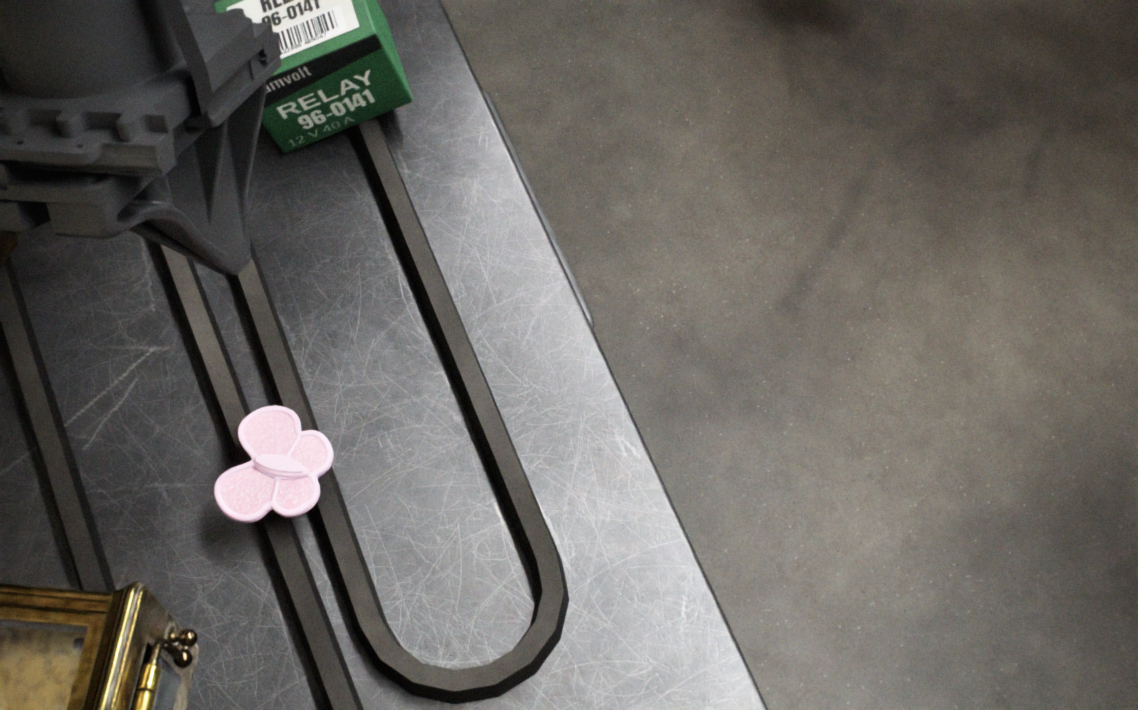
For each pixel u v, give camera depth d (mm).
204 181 534
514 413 661
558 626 610
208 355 661
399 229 694
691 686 606
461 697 599
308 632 605
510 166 720
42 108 459
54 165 459
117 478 645
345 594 617
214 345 664
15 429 655
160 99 455
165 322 680
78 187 452
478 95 739
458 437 655
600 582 626
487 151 724
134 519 636
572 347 676
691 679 607
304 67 672
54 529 634
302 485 618
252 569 627
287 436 629
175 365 670
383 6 764
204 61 471
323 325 680
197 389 665
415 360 672
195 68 464
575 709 601
